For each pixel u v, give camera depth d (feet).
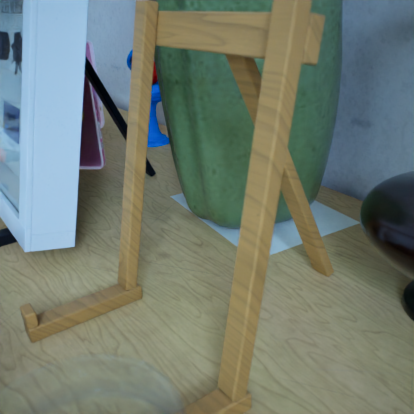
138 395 0.983
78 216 1.785
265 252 0.814
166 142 2.528
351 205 1.726
